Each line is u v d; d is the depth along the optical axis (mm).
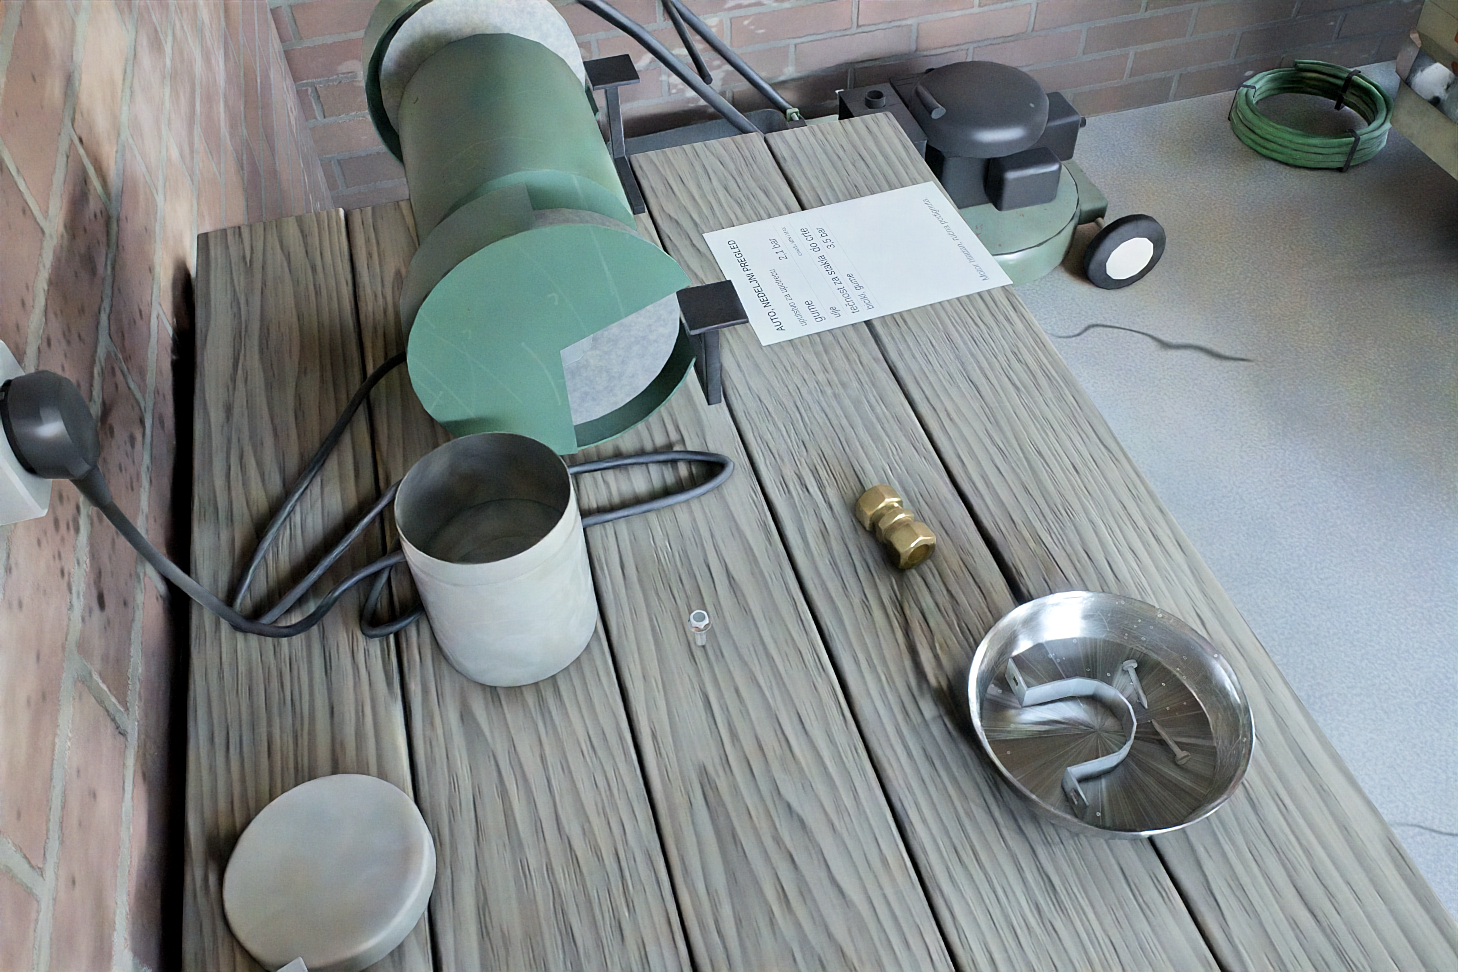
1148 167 2593
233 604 752
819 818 653
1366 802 650
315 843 632
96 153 862
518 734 694
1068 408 855
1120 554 767
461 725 699
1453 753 1654
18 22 760
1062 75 2623
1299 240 2411
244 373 905
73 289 747
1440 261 2355
